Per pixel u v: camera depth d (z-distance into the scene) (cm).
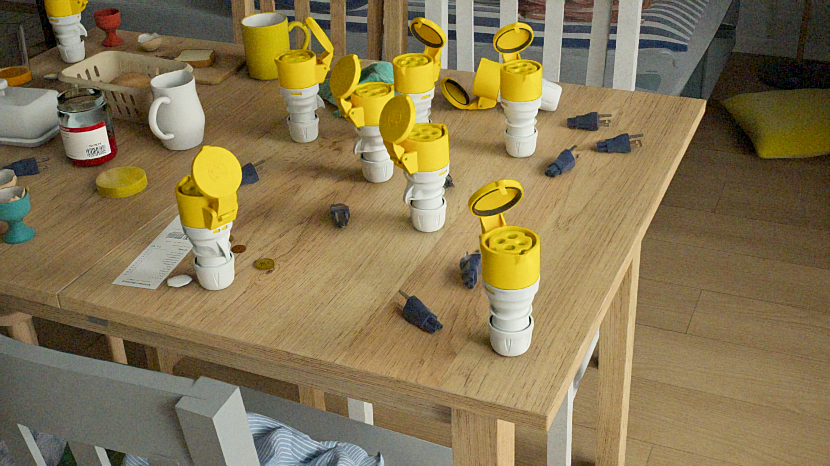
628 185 136.3
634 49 183.2
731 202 283.0
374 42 207.4
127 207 137.7
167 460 80.3
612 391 180.6
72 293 119.9
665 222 275.3
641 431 204.7
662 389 215.6
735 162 303.6
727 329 232.7
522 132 142.7
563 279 117.5
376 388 105.4
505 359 105.1
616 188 135.7
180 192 114.7
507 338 103.4
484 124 155.3
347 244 126.5
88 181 145.0
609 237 125.0
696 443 201.0
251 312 114.7
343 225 127.9
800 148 296.4
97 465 86.3
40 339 242.1
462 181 139.6
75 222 134.8
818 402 209.7
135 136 157.6
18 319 172.4
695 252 261.6
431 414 114.5
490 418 108.6
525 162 143.6
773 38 373.2
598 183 137.2
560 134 151.0
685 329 233.4
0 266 126.0
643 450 200.0
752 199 283.9
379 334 109.9
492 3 287.4
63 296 119.7
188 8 309.9
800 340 227.9
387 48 203.6
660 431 204.5
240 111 164.1
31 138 155.9
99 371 79.0
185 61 179.1
